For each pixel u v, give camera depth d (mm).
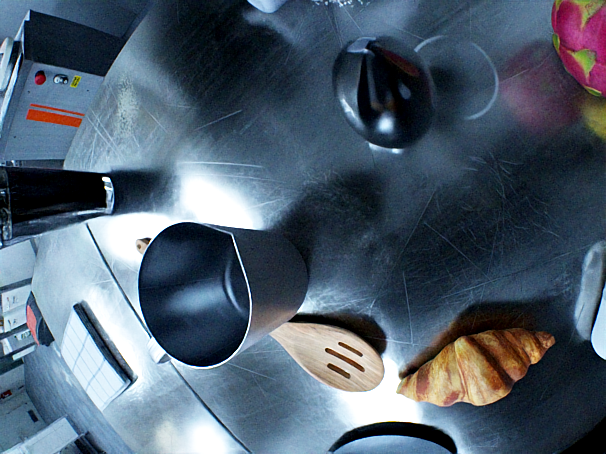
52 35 578
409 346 213
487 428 200
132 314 324
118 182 292
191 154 250
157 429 375
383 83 90
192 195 256
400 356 217
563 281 164
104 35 891
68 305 402
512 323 183
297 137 215
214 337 183
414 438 213
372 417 236
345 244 217
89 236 332
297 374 253
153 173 270
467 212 184
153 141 264
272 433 282
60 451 2192
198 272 209
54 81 581
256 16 206
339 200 213
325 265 225
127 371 363
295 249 216
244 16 209
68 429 2851
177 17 232
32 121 621
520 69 150
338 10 185
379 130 122
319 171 214
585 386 160
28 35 461
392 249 206
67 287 389
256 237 170
